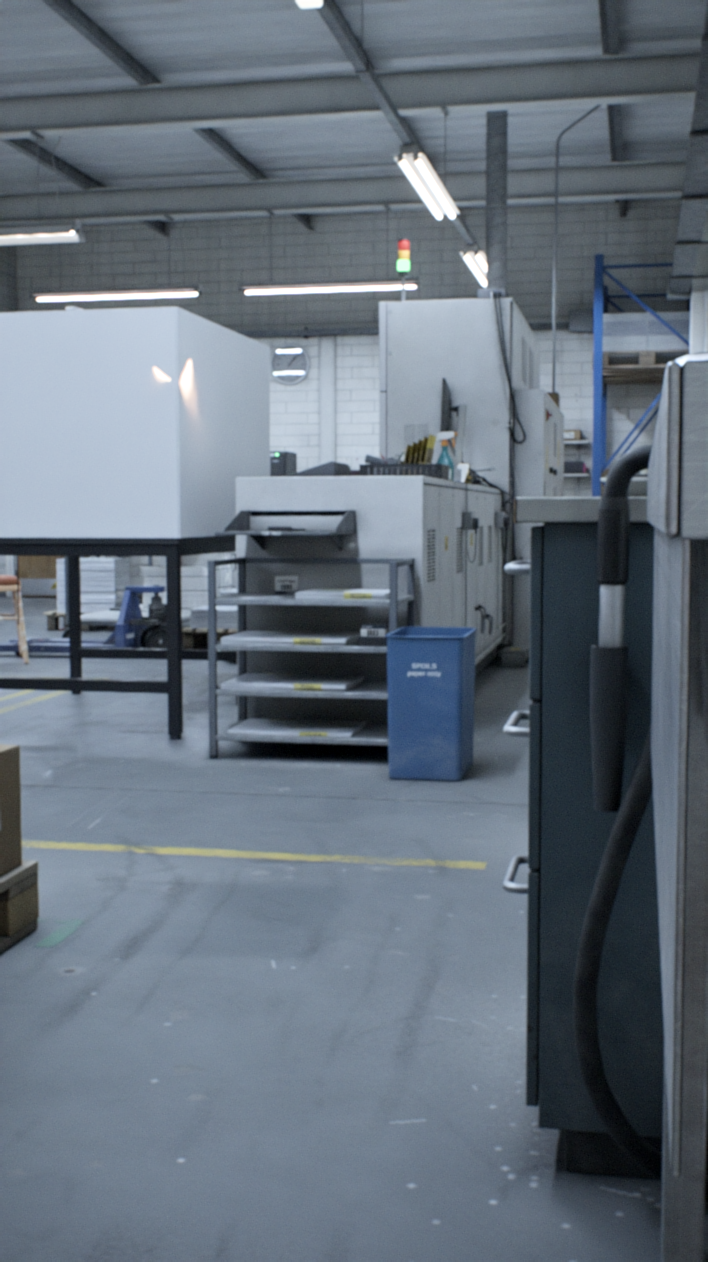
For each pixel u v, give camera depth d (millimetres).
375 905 3111
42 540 5440
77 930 2927
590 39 8777
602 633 1693
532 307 13576
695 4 8177
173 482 5304
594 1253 1645
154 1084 2135
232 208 11977
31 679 5506
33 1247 1660
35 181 12552
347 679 5085
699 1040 1225
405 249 8360
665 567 667
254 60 9173
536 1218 1727
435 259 13723
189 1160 1883
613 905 1701
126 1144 1932
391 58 9146
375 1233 1691
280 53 9037
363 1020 2404
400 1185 1812
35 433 5405
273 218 14008
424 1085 2130
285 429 14152
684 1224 1240
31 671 7775
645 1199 1774
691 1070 1228
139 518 5344
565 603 1781
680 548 426
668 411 364
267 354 6467
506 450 8202
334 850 3621
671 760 498
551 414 8436
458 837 3764
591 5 8190
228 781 4559
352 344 13952
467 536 6376
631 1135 1725
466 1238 1679
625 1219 1724
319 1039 2317
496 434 8206
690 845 1213
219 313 14194
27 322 5377
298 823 3938
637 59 8657
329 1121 2004
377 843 3697
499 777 4621
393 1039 2316
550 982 1823
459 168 12062
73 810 4116
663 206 13266
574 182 11403
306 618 5321
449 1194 1788
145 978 2623
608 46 8891
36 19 8408
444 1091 2107
